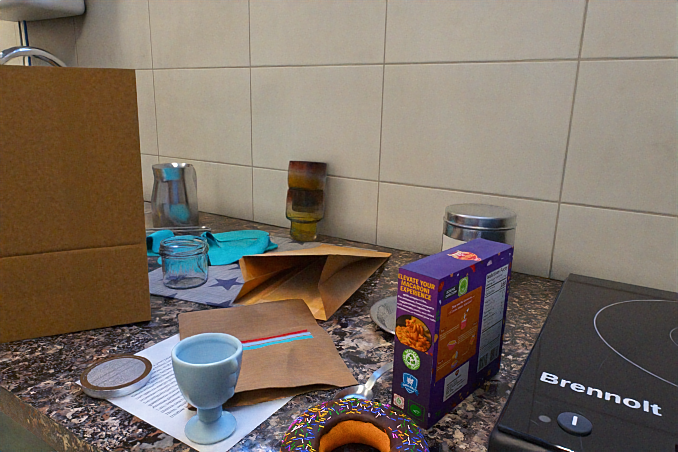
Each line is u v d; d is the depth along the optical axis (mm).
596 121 664
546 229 726
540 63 686
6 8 1136
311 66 888
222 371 346
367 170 868
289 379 435
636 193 655
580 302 492
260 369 445
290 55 907
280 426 387
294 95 920
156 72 1110
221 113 1028
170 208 935
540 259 739
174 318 572
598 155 670
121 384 421
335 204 919
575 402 324
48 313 516
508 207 749
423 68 777
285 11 894
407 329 382
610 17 632
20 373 451
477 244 445
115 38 1163
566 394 332
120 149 513
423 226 831
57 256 509
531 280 730
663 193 639
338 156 894
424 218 827
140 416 393
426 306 366
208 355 388
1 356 479
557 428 297
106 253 528
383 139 839
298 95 915
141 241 540
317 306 610
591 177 680
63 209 504
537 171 716
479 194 769
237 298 620
